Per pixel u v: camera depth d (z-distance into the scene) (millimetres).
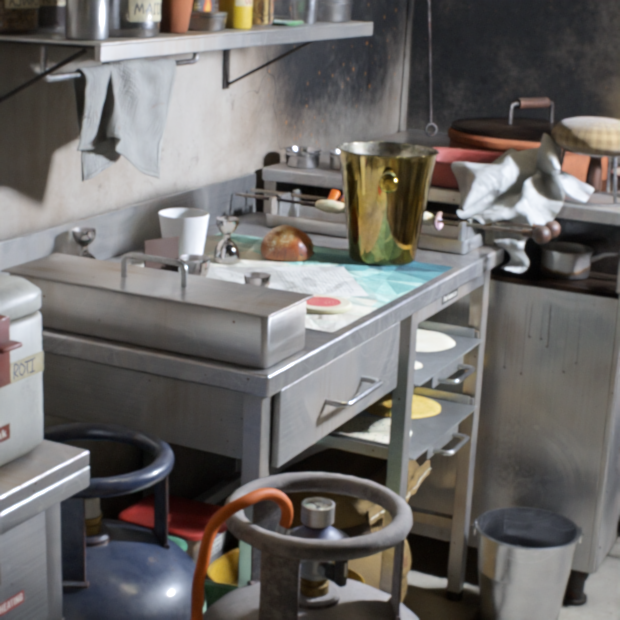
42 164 2397
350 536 2777
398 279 2529
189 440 2095
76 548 1783
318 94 3356
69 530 1777
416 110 3877
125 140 2297
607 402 2875
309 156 3100
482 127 3152
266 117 3129
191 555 2701
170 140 2771
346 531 2776
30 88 2330
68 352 2094
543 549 2770
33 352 1490
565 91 3668
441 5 3770
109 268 2166
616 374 2851
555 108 3692
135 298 2035
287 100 3210
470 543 3100
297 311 2026
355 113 3573
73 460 1524
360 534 2791
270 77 3115
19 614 1533
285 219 2919
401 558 1717
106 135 2264
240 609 1740
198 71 2825
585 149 2776
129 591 1808
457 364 2760
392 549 2613
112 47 2014
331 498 2751
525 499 3012
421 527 3148
